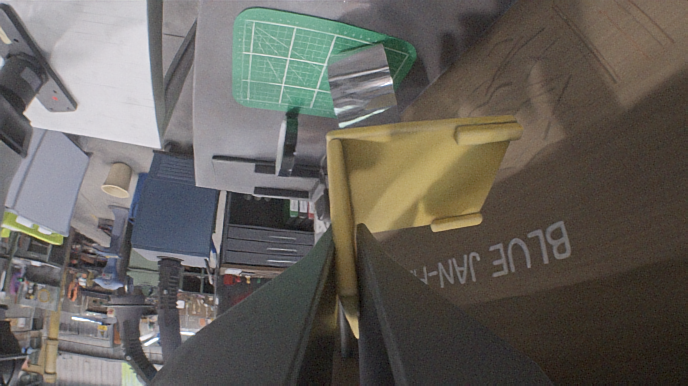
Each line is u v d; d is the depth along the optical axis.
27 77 0.191
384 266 0.062
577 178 0.180
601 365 0.127
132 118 0.356
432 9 0.263
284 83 0.363
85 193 2.490
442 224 0.159
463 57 0.320
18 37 0.163
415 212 0.155
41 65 0.208
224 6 0.242
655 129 0.119
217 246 4.985
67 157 1.338
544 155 0.212
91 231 4.032
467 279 0.276
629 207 0.136
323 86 0.374
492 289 0.243
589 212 0.167
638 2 0.118
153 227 1.506
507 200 0.246
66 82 0.255
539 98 0.218
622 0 0.130
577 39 0.176
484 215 0.271
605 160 0.157
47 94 0.252
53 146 1.193
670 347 0.088
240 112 0.414
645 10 0.114
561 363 0.157
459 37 0.298
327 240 0.079
